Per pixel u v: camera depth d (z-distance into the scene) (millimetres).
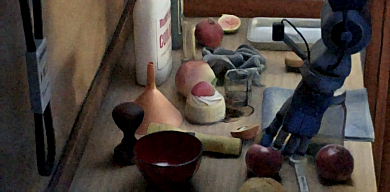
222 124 1808
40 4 1266
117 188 1620
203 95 1802
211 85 1816
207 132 1782
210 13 2254
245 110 1856
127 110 1648
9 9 1244
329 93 1403
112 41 2024
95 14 1800
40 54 1263
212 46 2096
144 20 1873
